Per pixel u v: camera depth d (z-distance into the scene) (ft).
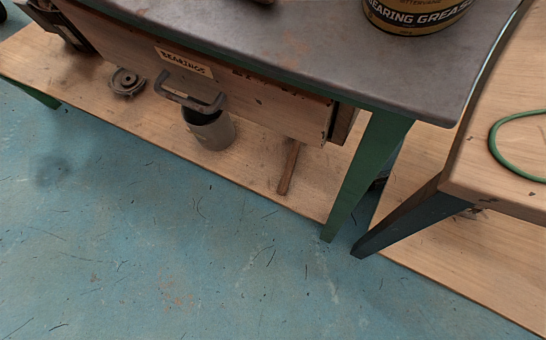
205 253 3.301
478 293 2.351
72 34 3.473
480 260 2.436
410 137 2.926
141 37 1.252
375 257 3.116
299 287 3.065
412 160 2.826
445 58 0.786
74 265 3.398
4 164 4.023
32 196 3.804
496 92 1.027
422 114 0.734
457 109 0.722
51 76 3.604
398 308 2.914
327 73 0.807
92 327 3.125
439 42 0.809
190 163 3.793
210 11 0.950
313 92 1.019
